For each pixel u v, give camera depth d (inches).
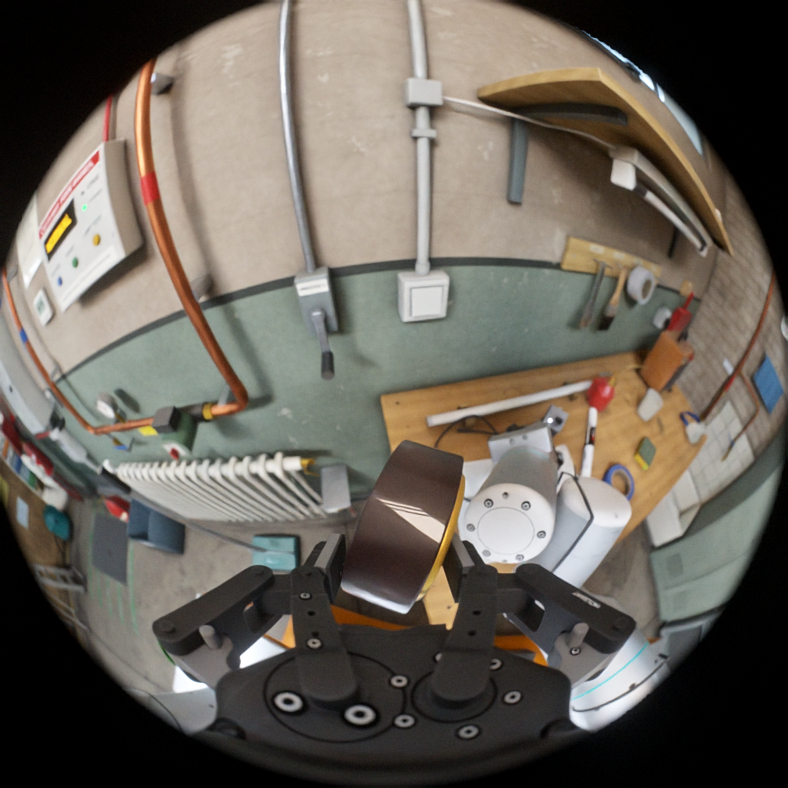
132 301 13.01
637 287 17.78
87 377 15.42
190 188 9.28
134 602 23.86
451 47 4.34
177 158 7.14
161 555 38.02
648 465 17.18
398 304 19.66
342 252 15.90
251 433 28.99
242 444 30.47
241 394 19.44
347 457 37.28
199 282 13.22
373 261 16.84
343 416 29.53
